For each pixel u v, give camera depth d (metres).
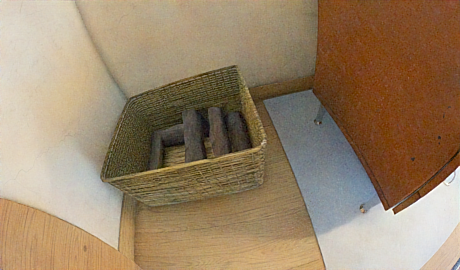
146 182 0.455
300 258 0.414
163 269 0.449
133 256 0.480
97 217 0.408
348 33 0.335
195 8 0.547
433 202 0.334
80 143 0.428
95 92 0.541
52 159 0.303
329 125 0.711
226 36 0.650
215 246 0.491
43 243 0.138
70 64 0.406
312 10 0.589
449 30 0.075
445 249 0.179
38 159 0.254
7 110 0.165
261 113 0.845
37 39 0.243
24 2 0.141
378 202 0.373
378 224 0.396
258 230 0.504
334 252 0.392
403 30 0.173
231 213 0.560
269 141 0.729
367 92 0.341
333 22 0.375
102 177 0.432
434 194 0.350
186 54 0.680
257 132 0.489
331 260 0.378
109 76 0.644
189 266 0.453
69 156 0.370
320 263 0.386
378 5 0.203
